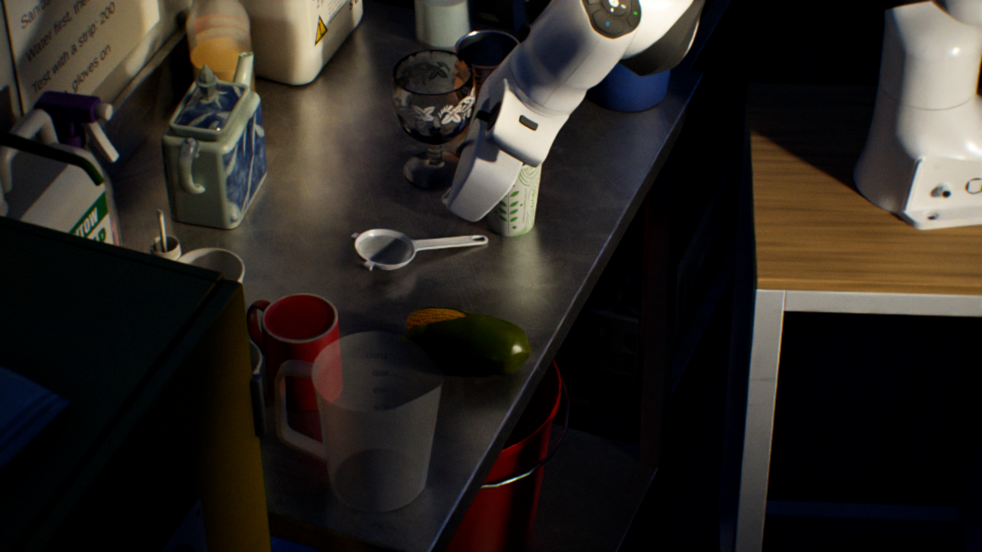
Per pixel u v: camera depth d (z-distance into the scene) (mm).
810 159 2723
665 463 3301
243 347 2032
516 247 2624
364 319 2531
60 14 2551
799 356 3754
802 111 2798
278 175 2735
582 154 2759
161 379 1902
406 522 2292
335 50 2921
